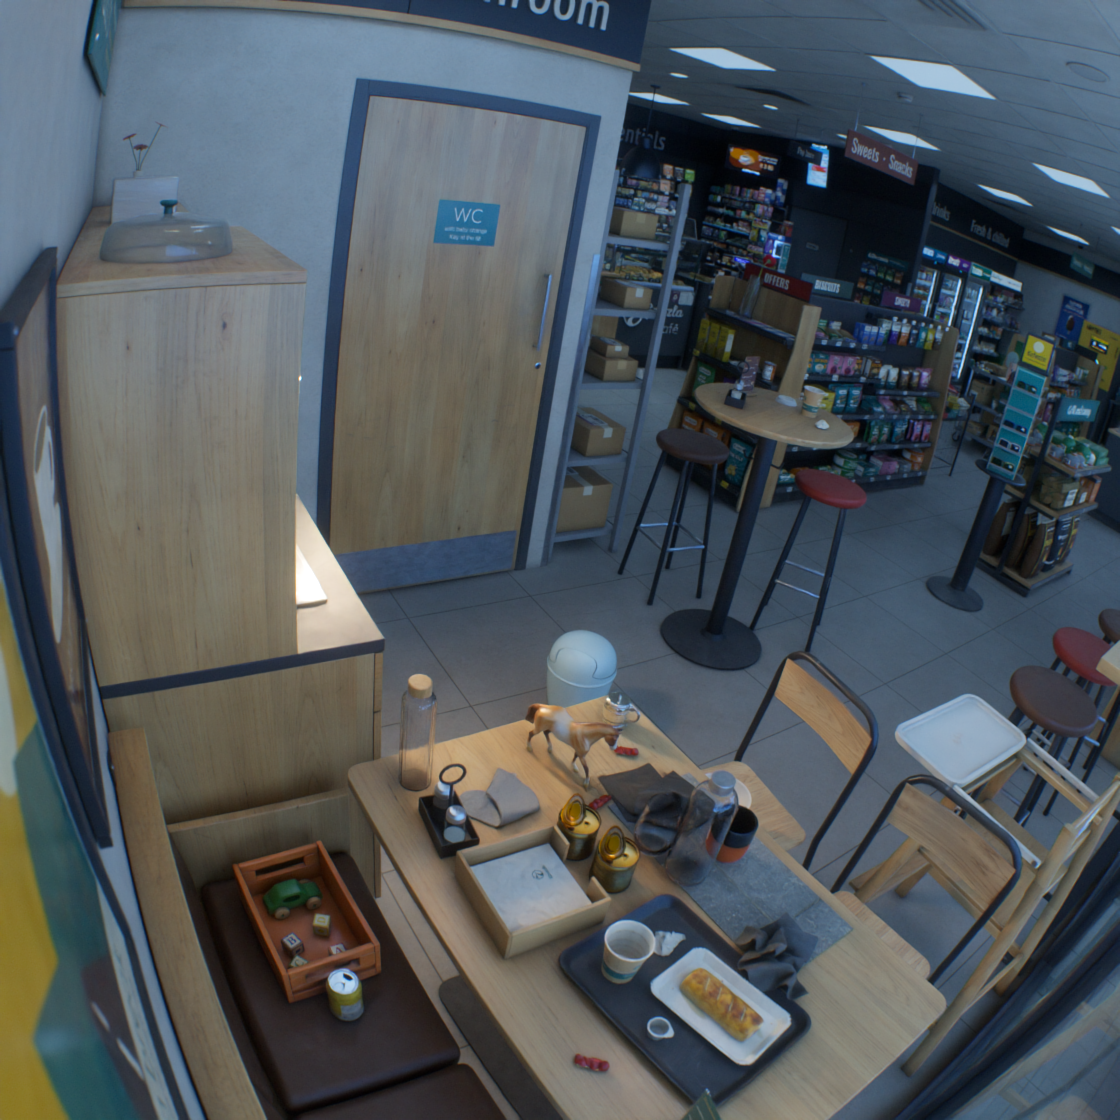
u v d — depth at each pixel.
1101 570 5.207
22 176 0.486
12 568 0.374
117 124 1.881
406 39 2.268
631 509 4.586
